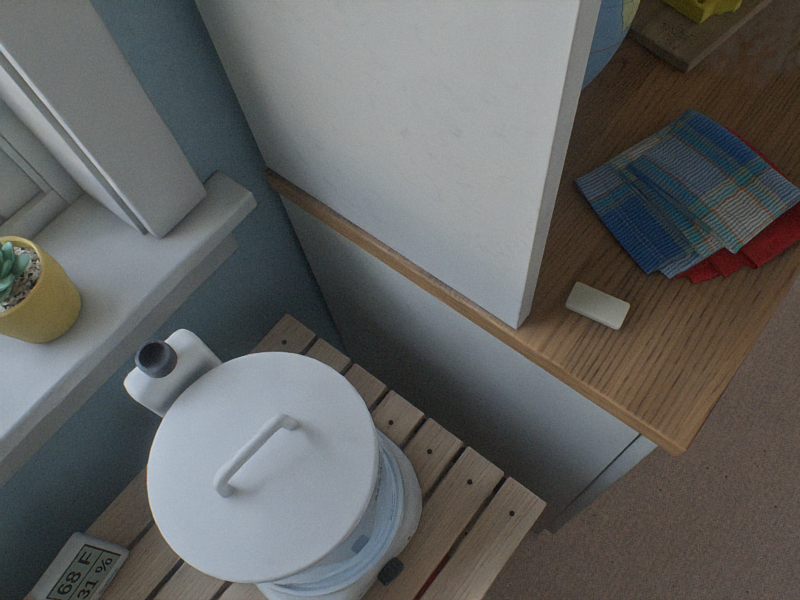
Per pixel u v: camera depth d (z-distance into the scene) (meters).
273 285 0.786
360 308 0.792
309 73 0.423
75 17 0.391
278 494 0.424
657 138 0.585
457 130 0.365
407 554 0.643
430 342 0.715
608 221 0.562
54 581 0.583
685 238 0.543
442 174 0.414
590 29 0.272
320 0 0.353
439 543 0.645
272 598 0.567
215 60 0.518
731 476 1.258
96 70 0.422
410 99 0.371
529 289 0.480
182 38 0.481
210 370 0.467
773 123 0.601
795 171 0.579
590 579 1.200
